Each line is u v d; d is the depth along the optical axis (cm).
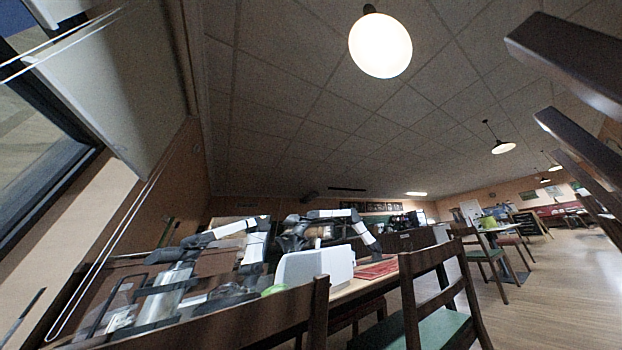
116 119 68.3
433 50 142.3
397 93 181.2
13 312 65.0
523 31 16.8
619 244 176.6
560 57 14.0
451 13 119.0
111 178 94.7
